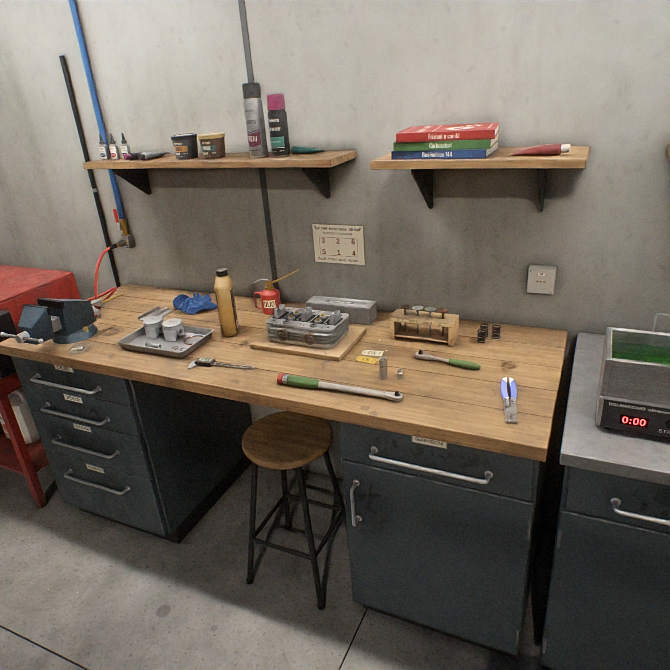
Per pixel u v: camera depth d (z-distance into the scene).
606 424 1.354
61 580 2.211
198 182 2.287
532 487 1.439
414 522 1.634
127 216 2.529
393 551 1.722
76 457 2.276
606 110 1.589
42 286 2.455
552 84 1.618
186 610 2.043
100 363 1.918
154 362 1.895
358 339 1.932
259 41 1.932
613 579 1.425
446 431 1.423
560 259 1.812
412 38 1.724
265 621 1.977
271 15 1.877
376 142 1.907
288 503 2.299
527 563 1.525
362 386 1.649
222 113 2.109
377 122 1.877
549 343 1.812
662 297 1.731
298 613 1.997
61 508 2.601
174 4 2.007
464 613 1.704
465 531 1.567
